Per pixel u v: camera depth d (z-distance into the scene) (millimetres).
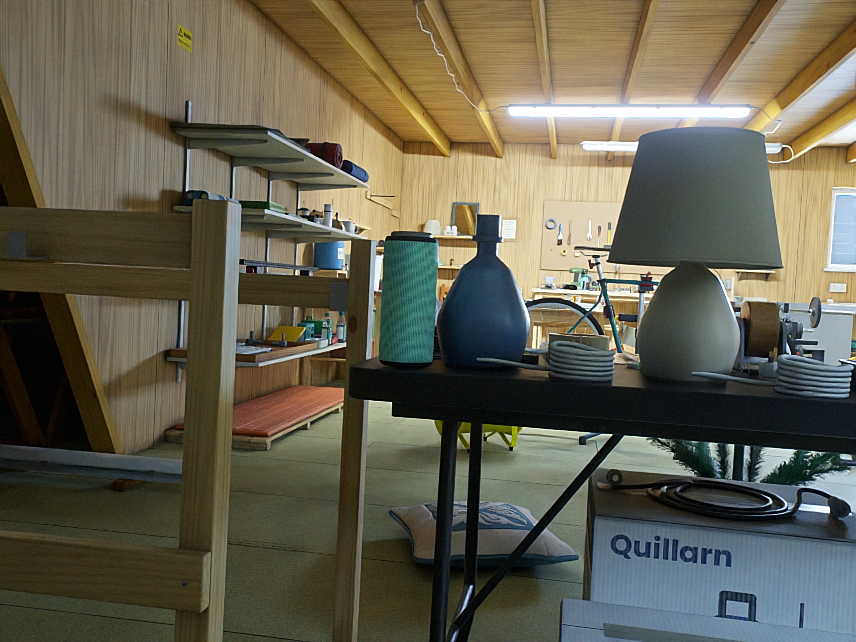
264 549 2551
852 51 4737
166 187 3973
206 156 4379
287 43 5477
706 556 1372
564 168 8909
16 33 2891
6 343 3522
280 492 3236
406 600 2196
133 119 3653
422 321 1132
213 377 949
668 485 1568
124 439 3727
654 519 1386
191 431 956
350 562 1645
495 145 8263
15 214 1002
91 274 1743
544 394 1075
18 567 977
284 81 5458
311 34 5427
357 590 1668
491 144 8218
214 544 961
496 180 9047
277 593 2202
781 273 8536
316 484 3390
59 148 3152
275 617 2047
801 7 4536
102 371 3520
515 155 9001
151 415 3954
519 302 1192
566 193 8912
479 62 5884
